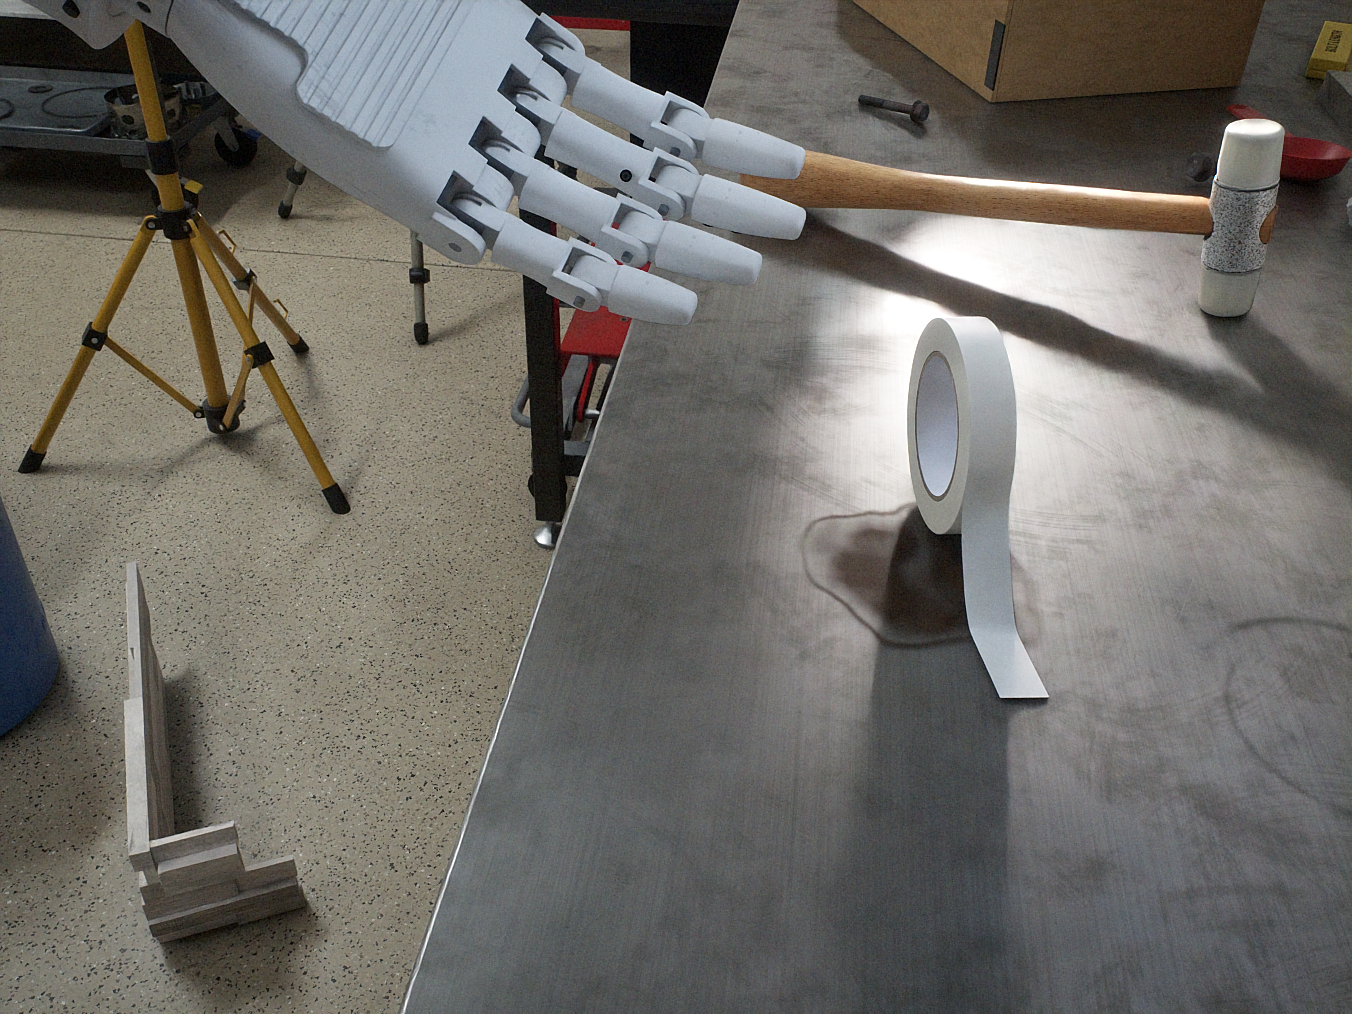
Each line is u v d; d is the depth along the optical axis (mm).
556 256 350
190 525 1894
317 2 325
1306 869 329
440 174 339
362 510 1935
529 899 315
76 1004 1258
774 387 521
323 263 2627
